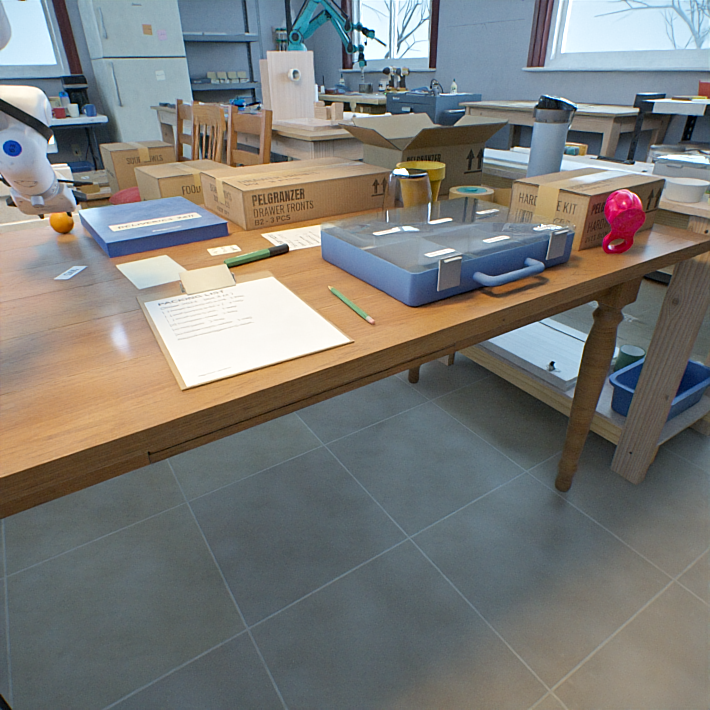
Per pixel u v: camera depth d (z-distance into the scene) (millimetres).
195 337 682
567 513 1390
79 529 1363
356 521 1376
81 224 1210
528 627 1109
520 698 984
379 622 1124
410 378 1963
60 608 1162
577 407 1309
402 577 1223
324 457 1605
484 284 787
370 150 1435
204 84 5146
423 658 1054
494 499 1439
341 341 666
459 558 1268
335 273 896
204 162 2171
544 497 1443
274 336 681
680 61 2903
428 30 4433
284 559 1272
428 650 1068
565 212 987
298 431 1721
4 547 1314
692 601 1156
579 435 1343
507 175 1531
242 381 590
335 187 1213
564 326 1991
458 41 4134
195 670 1038
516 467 1553
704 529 1335
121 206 1227
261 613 1146
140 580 1224
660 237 1059
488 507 1414
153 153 2651
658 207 1188
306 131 2019
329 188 1206
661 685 1000
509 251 825
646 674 1019
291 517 1392
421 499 1443
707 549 1280
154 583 1217
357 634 1101
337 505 1428
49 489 603
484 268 809
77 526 1372
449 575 1226
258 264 943
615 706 968
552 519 1373
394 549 1295
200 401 556
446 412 1805
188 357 634
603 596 1171
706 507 1401
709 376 1564
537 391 1752
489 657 1054
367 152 1452
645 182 1032
